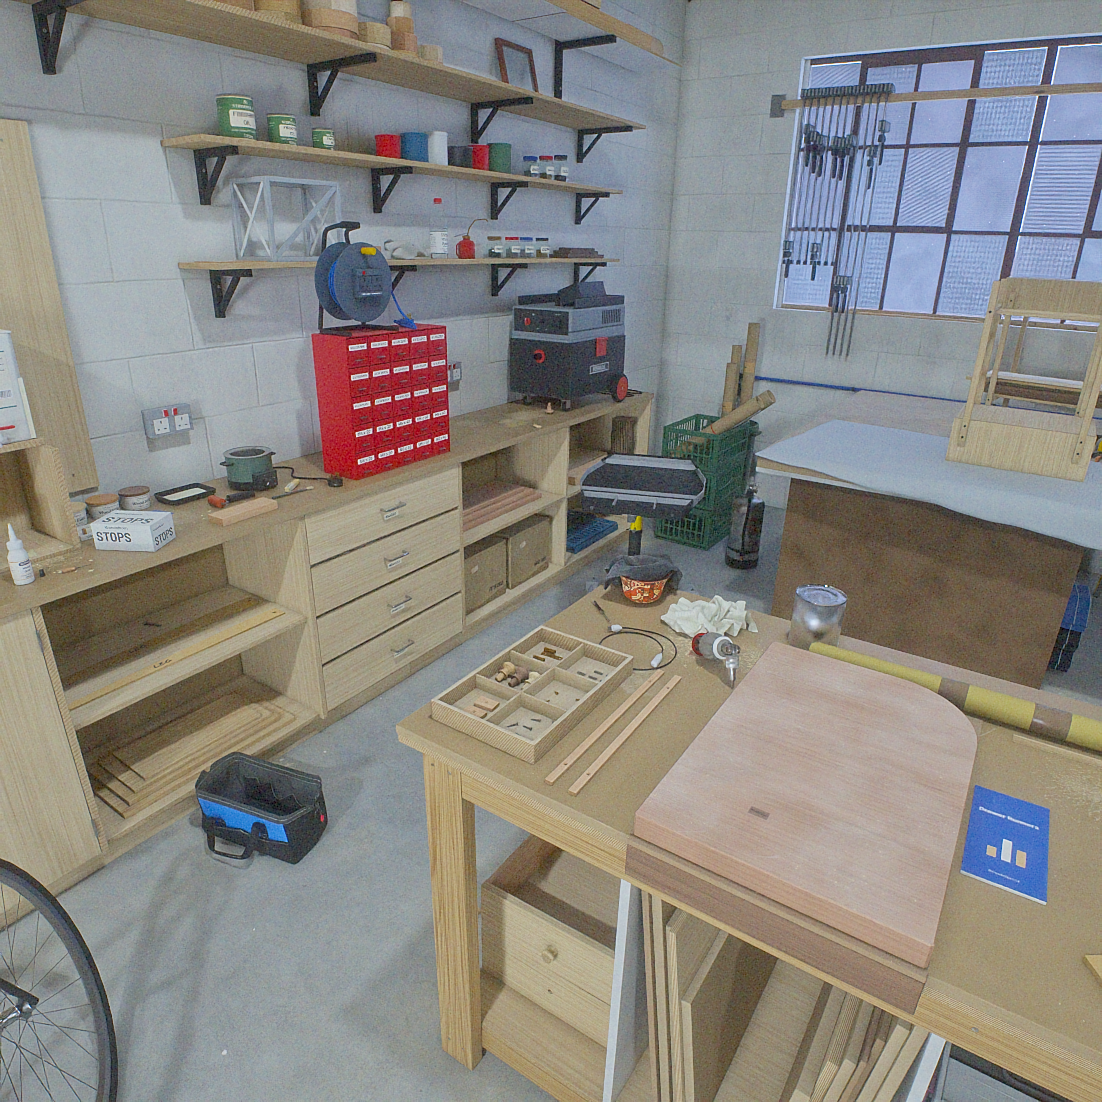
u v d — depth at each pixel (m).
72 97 1.951
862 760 1.139
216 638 2.340
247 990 1.764
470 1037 1.554
